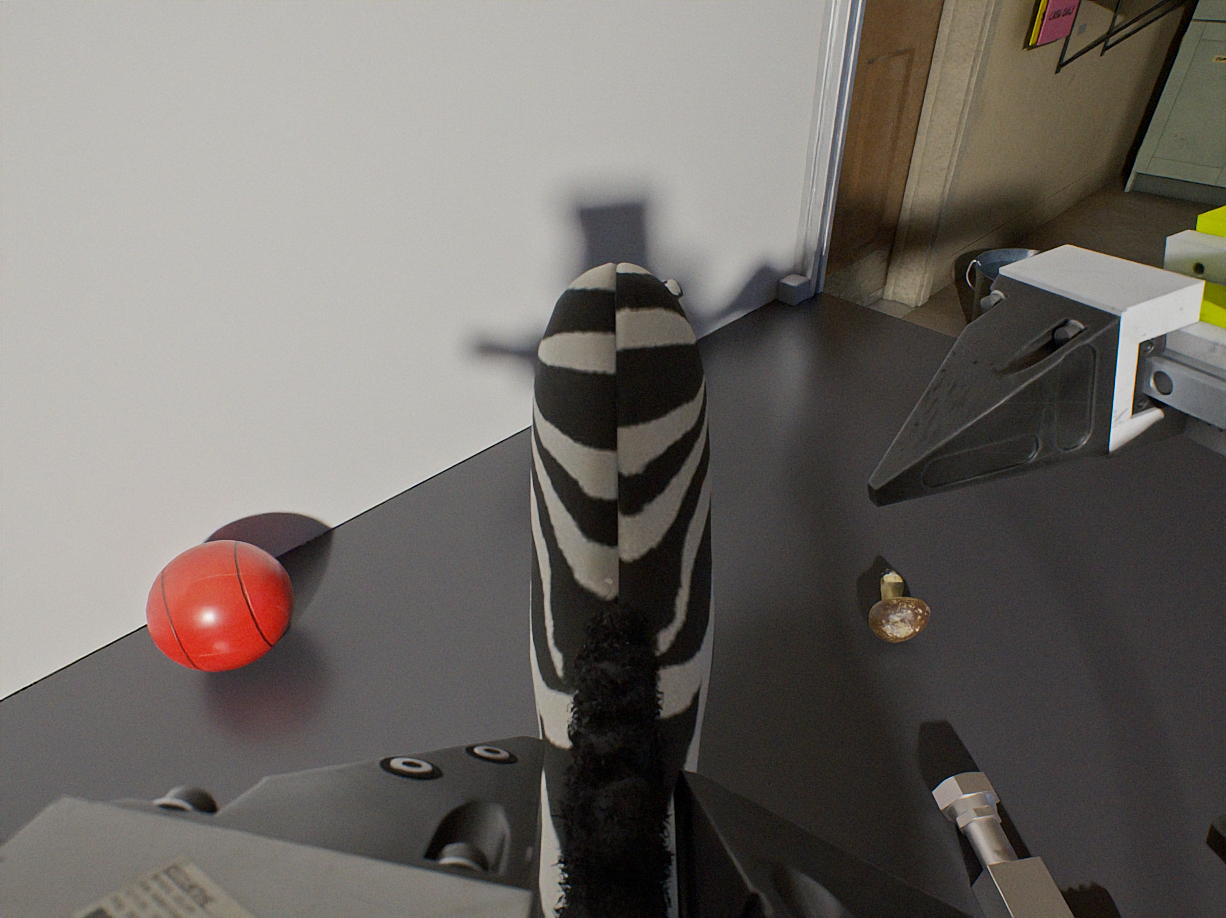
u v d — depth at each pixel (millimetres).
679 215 710
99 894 54
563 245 626
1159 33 3008
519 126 545
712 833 100
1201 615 490
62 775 428
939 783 405
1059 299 173
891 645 480
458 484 631
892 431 669
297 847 63
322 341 513
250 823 68
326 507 578
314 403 531
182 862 58
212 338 462
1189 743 418
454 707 455
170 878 56
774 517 583
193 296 443
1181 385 159
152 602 438
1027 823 386
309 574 551
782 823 110
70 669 489
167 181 408
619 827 112
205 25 388
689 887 108
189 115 401
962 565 534
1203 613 492
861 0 708
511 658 483
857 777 409
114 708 463
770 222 818
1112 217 3087
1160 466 616
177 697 468
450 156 518
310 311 498
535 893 367
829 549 552
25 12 340
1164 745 418
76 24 353
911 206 2324
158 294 430
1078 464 622
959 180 2304
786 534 567
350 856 63
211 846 61
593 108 584
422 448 618
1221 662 461
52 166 371
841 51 726
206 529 516
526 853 76
